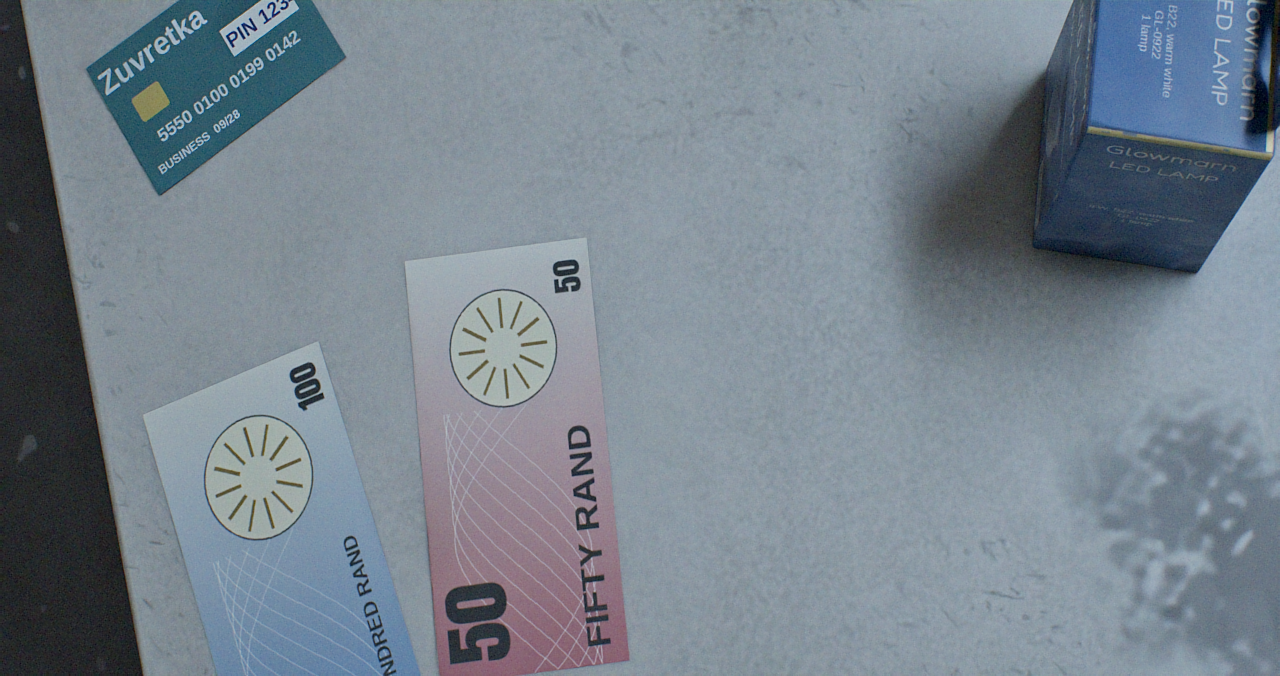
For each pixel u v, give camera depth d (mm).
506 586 954
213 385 972
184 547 957
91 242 986
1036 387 973
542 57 1004
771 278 983
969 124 997
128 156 994
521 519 960
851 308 980
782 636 950
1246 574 955
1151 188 911
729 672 947
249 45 1004
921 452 967
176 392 972
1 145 1967
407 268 983
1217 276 983
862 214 989
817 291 981
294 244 986
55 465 1909
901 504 962
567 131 997
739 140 996
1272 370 974
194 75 1001
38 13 1008
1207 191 906
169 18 1007
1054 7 1008
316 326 978
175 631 951
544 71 1002
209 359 975
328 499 962
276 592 953
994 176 992
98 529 1897
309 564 956
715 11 1008
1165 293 981
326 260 984
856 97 1000
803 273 983
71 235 987
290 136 996
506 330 977
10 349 1930
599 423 968
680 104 999
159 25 1006
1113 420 970
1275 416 970
